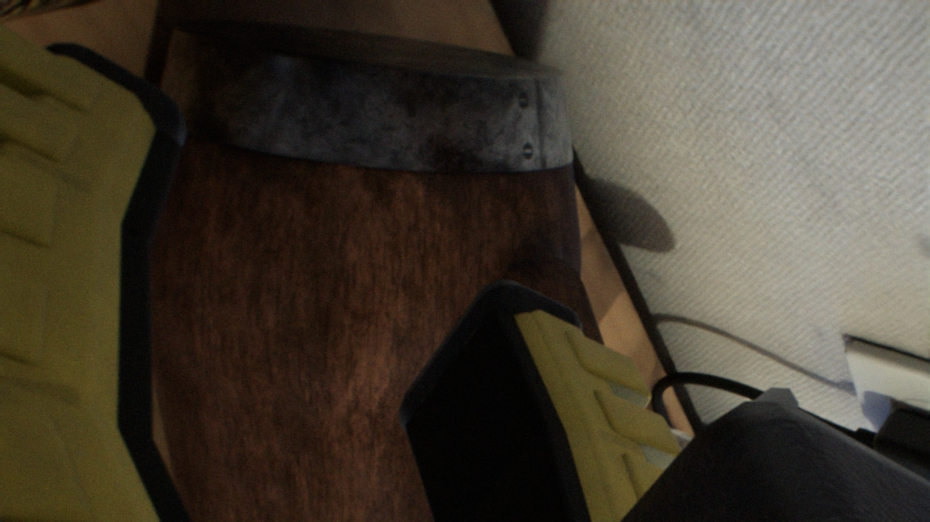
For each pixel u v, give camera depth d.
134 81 0.113
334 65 0.301
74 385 0.077
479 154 0.318
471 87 0.313
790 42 0.414
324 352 0.318
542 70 0.352
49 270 0.084
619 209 0.570
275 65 0.303
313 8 0.406
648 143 0.513
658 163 0.520
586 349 0.137
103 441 0.075
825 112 0.432
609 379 0.136
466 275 0.323
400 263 0.314
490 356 0.132
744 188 0.497
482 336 0.134
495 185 0.324
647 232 0.571
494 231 0.326
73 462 0.072
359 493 0.345
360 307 0.314
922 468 0.522
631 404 0.133
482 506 0.125
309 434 0.334
